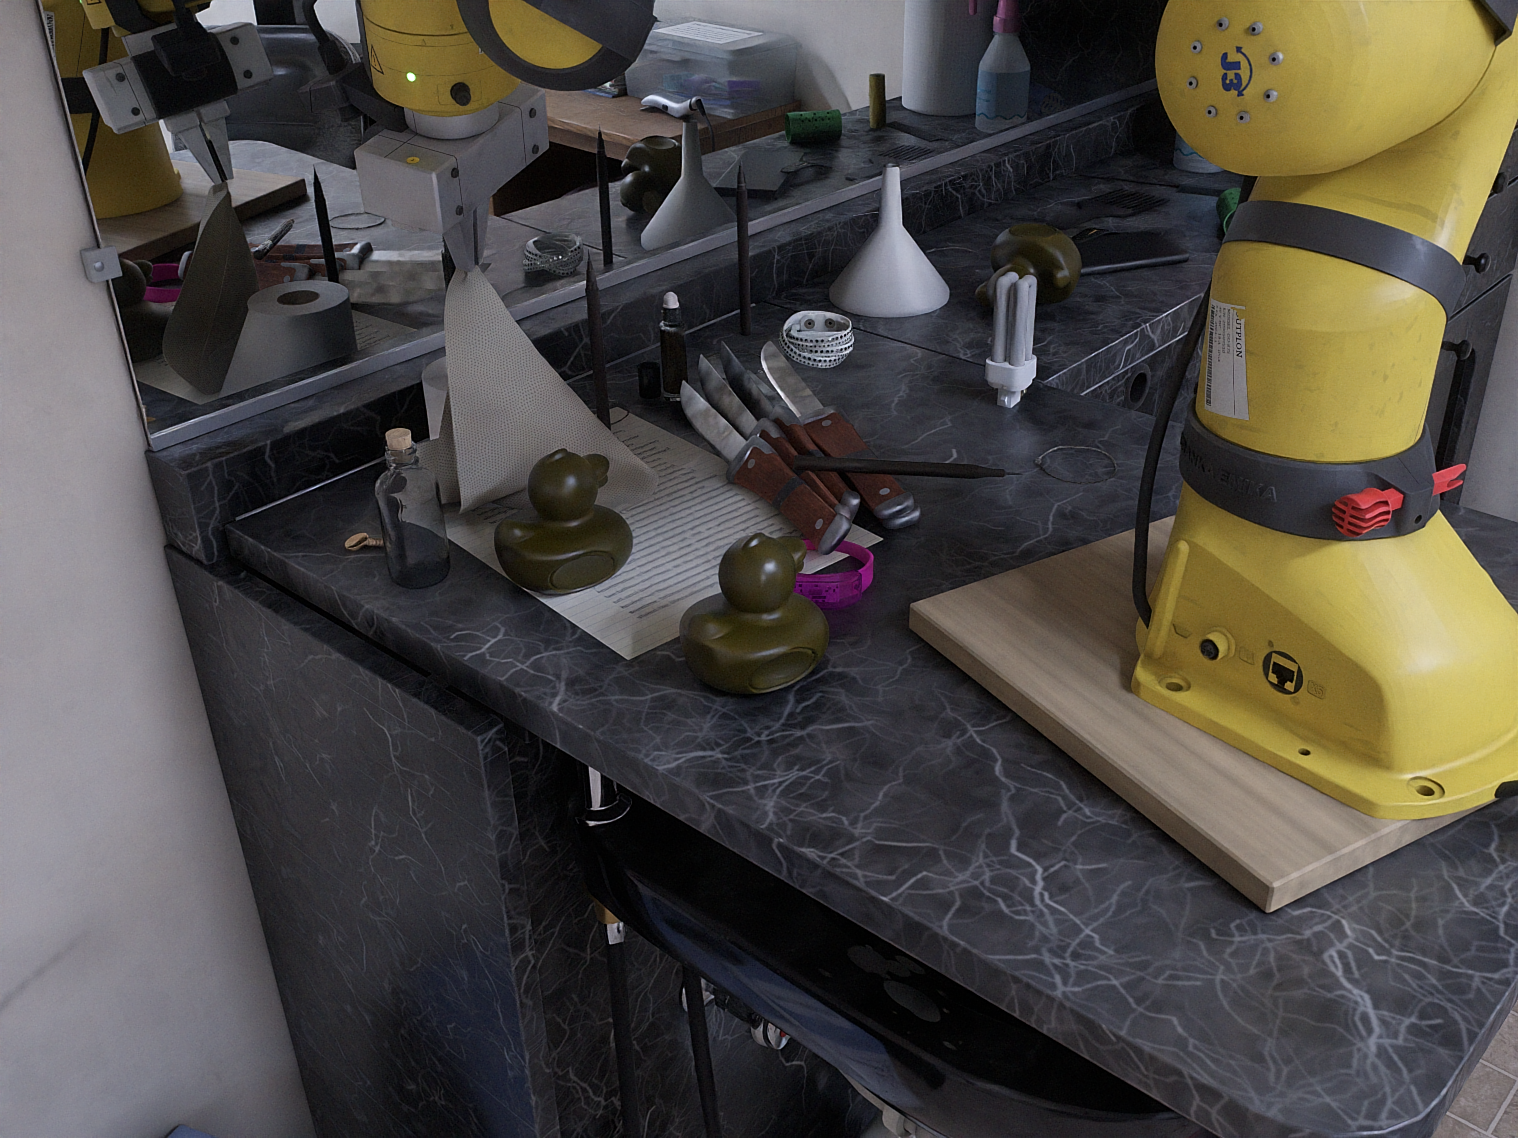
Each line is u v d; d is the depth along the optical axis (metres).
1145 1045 0.626
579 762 0.948
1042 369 1.238
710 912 0.890
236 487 1.046
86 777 1.096
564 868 1.058
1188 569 0.784
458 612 0.937
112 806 1.120
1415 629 0.720
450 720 0.885
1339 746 0.746
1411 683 0.712
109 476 1.033
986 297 1.342
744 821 0.758
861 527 1.016
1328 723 0.746
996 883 0.713
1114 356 1.292
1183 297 1.371
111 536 1.049
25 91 0.912
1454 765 0.734
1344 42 0.578
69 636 1.050
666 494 1.065
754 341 1.309
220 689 1.112
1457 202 0.696
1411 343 0.703
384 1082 1.209
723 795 0.775
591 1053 1.157
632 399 1.209
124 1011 1.189
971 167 1.588
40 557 1.015
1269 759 0.754
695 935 0.899
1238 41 0.592
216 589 1.043
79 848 1.111
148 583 1.082
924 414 1.169
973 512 1.030
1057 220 1.561
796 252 1.411
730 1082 1.330
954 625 0.874
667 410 1.189
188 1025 1.242
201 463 1.024
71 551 1.030
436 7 0.836
